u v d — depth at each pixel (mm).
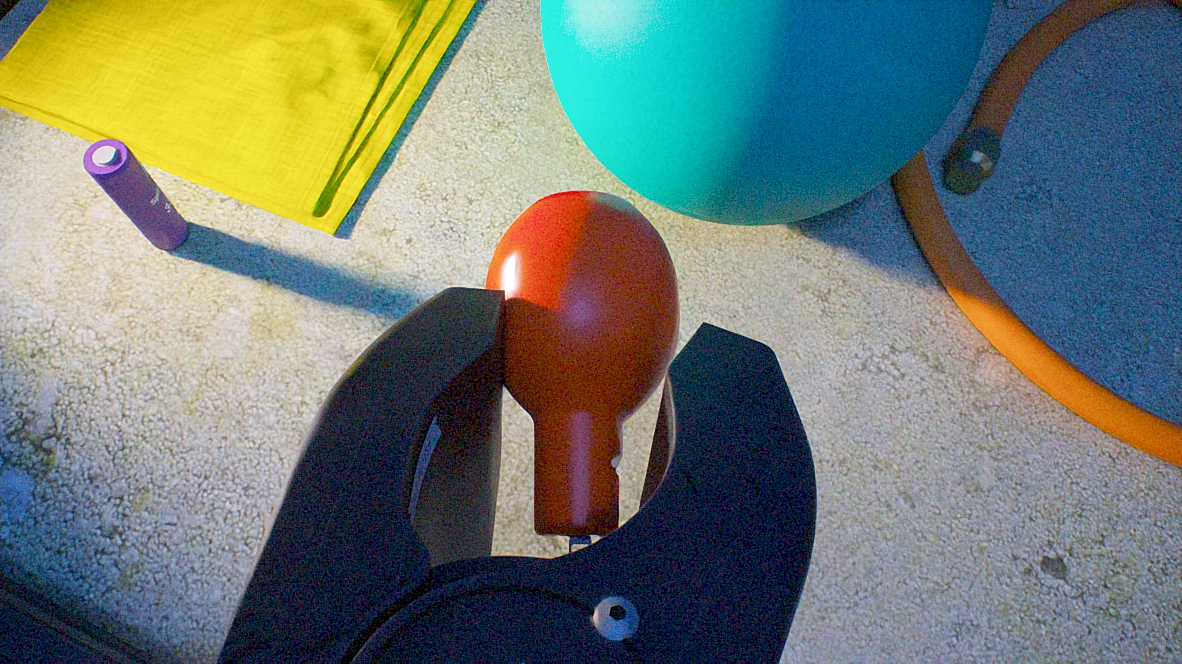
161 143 394
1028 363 369
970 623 337
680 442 132
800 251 399
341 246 387
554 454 177
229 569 329
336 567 108
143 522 334
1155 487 363
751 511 122
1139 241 412
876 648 331
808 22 257
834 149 286
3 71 406
